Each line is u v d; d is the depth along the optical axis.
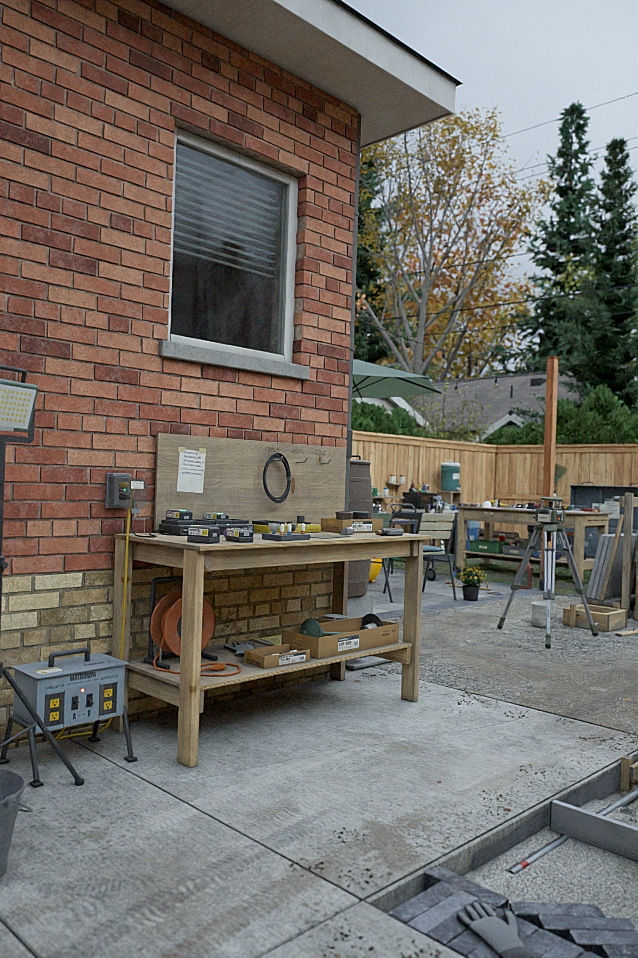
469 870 2.390
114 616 3.364
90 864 2.192
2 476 2.576
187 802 2.635
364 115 4.528
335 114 4.324
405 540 3.892
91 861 2.209
